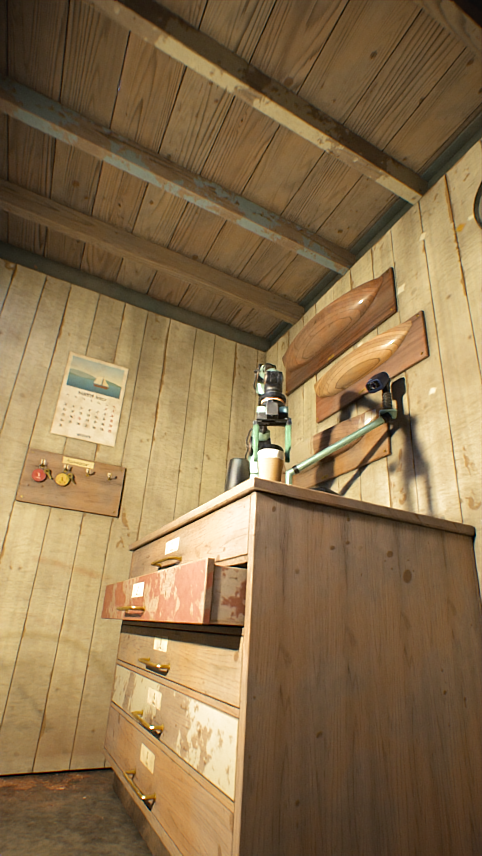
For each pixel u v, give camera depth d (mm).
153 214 2051
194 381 2490
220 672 908
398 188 1729
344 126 1642
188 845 867
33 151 1807
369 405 1761
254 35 1409
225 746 823
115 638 1888
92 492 2020
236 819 738
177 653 1146
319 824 787
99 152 1671
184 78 1532
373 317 1834
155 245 2204
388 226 1988
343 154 1620
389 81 1502
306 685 860
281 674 843
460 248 1504
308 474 2017
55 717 1702
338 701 880
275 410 1094
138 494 2136
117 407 2222
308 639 893
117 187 1933
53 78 1558
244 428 2545
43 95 1611
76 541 1940
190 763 938
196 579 901
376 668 945
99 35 1436
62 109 1628
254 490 949
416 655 1005
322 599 938
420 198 1762
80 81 1561
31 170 1885
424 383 1517
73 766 1680
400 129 1641
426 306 1591
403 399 1595
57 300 2263
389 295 1770
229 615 861
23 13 1398
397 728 922
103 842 1172
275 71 1495
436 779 926
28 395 2044
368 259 1994
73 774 1661
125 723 1418
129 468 2156
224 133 1693
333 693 880
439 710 986
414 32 1379
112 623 1901
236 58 1454
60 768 1660
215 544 1080
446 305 1505
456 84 1498
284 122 1531
